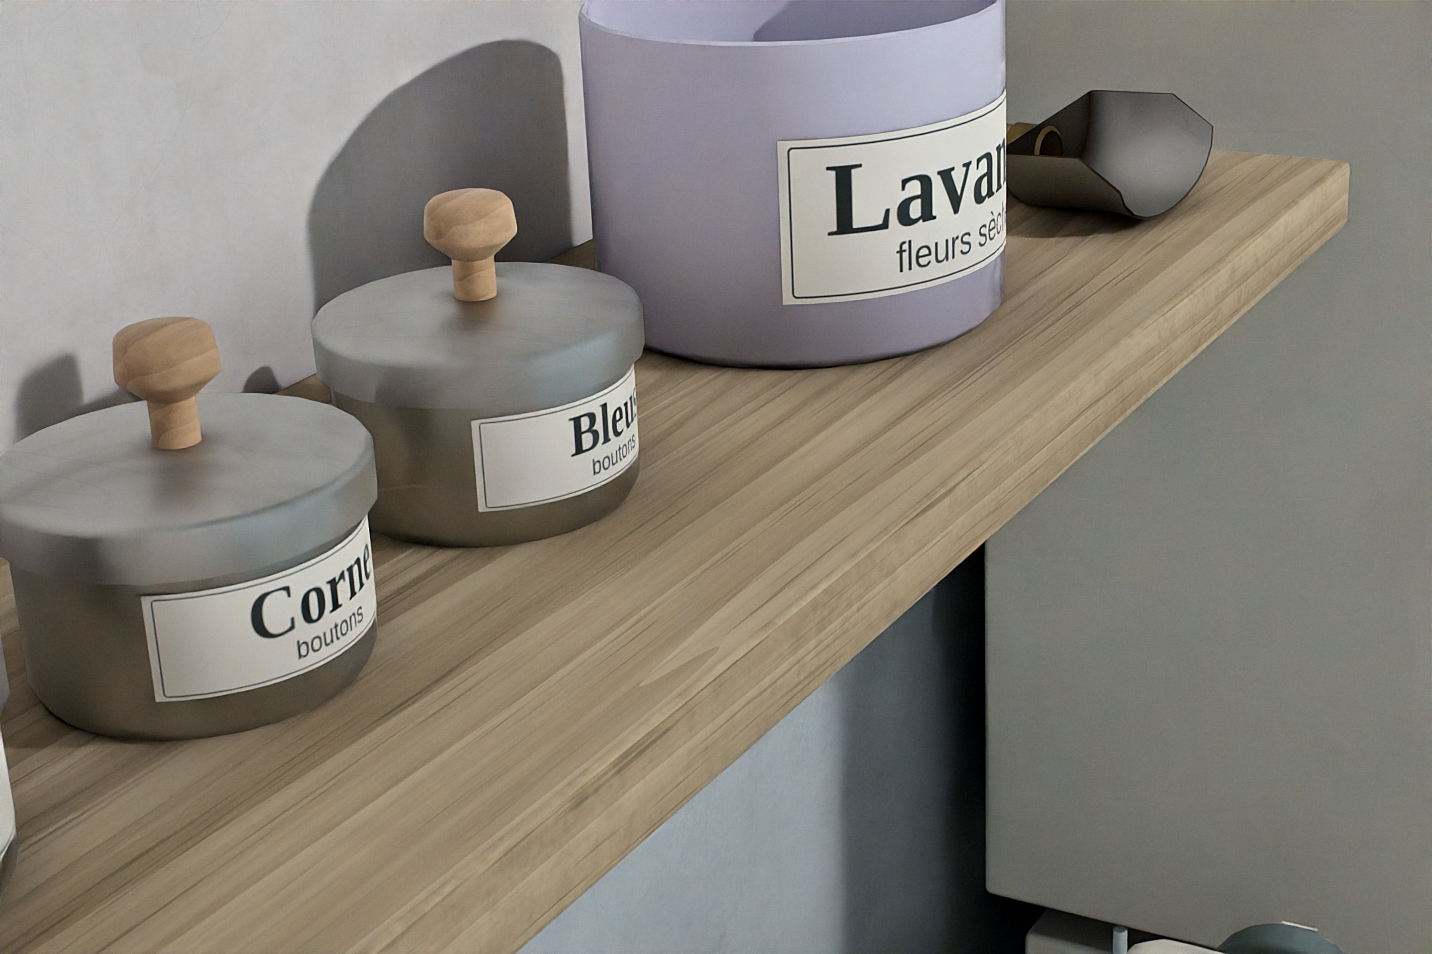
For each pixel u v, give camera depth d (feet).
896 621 3.528
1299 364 3.208
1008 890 3.735
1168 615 3.434
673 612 1.742
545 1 2.523
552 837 1.490
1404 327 3.120
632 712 1.600
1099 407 2.208
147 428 1.659
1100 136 2.726
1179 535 3.382
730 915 3.206
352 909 1.389
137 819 1.496
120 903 1.406
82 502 1.555
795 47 2.098
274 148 2.188
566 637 1.711
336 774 1.539
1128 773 3.556
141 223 2.055
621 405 1.894
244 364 2.197
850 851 3.509
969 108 2.193
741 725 1.687
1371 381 3.167
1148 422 3.346
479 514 1.849
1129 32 3.168
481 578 1.812
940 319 2.234
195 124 2.094
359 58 2.274
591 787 1.524
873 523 1.877
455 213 1.853
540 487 1.851
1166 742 3.506
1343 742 3.366
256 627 1.571
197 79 2.088
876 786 3.554
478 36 2.431
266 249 2.199
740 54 2.106
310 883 1.417
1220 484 3.324
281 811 1.498
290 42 2.186
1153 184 2.657
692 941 3.123
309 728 1.599
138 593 1.545
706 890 3.136
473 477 1.837
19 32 1.905
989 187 2.248
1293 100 3.091
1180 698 3.470
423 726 1.595
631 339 1.878
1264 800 3.459
